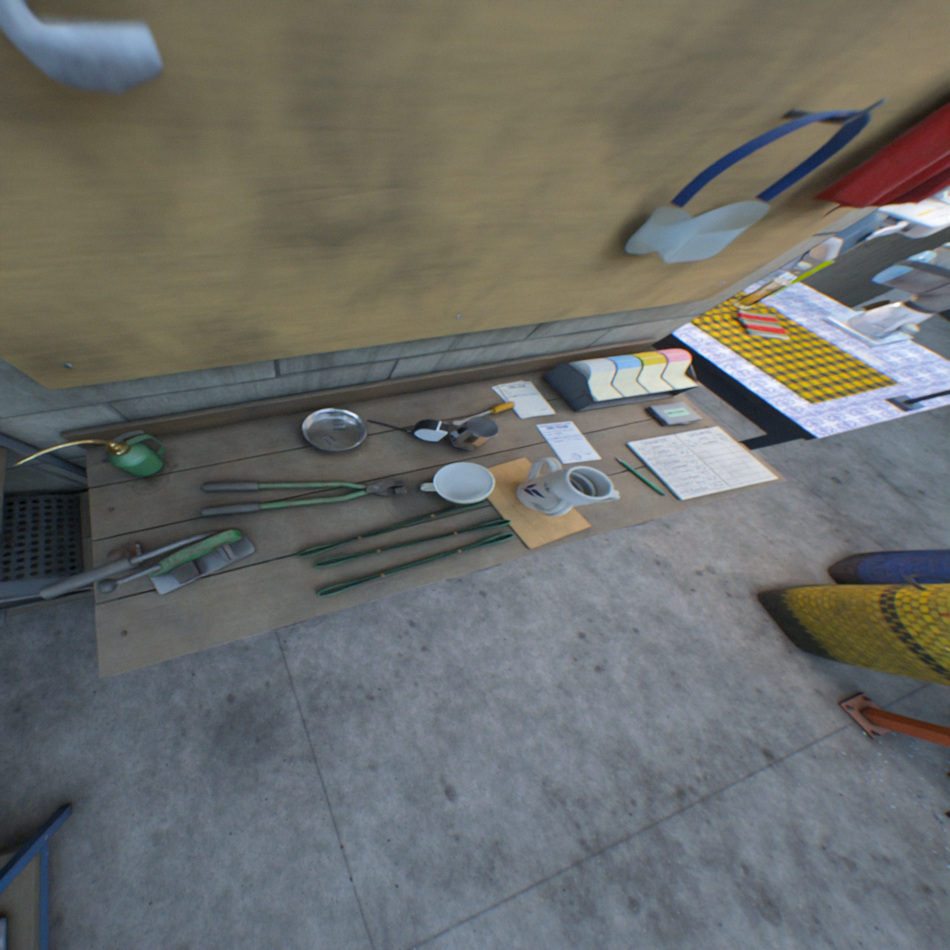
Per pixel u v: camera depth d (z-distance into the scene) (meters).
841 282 1.594
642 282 0.545
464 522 0.616
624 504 0.657
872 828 1.026
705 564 1.444
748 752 1.107
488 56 0.226
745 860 0.972
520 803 1.008
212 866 0.905
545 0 0.207
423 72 0.226
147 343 0.406
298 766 1.022
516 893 0.912
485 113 0.258
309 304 0.409
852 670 1.257
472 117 0.258
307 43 0.200
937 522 1.629
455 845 0.953
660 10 0.225
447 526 0.610
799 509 1.621
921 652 0.997
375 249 0.355
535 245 0.406
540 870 0.937
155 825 0.939
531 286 0.483
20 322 0.335
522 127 0.274
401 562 0.570
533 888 0.919
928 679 1.027
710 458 0.722
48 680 1.096
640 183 0.356
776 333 0.911
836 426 0.746
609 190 0.355
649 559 1.441
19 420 0.534
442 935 0.866
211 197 0.268
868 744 1.138
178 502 0.603
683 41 0.244
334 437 0.686
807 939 0.900
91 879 0.880
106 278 0.312
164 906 0.864
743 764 1.089
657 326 0.791
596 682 1.187
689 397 1.991
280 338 0.458
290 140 0.244
